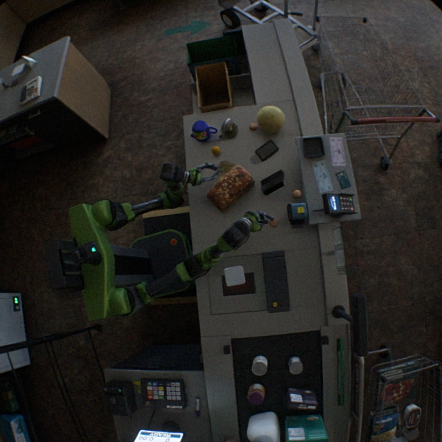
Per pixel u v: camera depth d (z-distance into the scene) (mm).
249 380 1500
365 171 2374
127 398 1484
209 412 1496
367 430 1580
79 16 3195
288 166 1611
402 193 2299
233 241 1170
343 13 2594
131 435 1551
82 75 2283
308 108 1598
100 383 2497
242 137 1671
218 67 1762
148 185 2652
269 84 1689
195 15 2853
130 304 1371
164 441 1298
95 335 2560
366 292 2256
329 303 1457
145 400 1522
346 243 2331
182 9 2898
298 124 1631
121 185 2695
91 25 3108
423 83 2366
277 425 1340
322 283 1509
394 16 2500
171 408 1487
